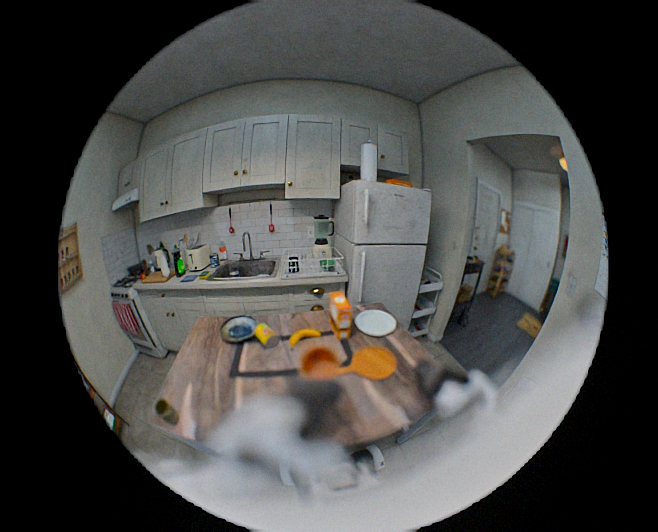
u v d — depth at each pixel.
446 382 0.301
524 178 1.672
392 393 0.491
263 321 0.889
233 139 0.952
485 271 2.548
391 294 1.272
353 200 1.047
